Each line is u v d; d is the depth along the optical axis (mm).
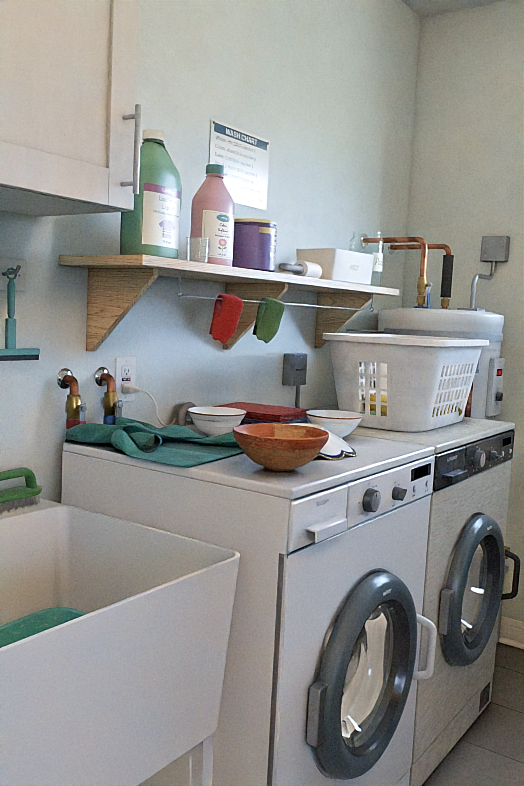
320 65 2587
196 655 1312
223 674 1396
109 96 1439
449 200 3168
